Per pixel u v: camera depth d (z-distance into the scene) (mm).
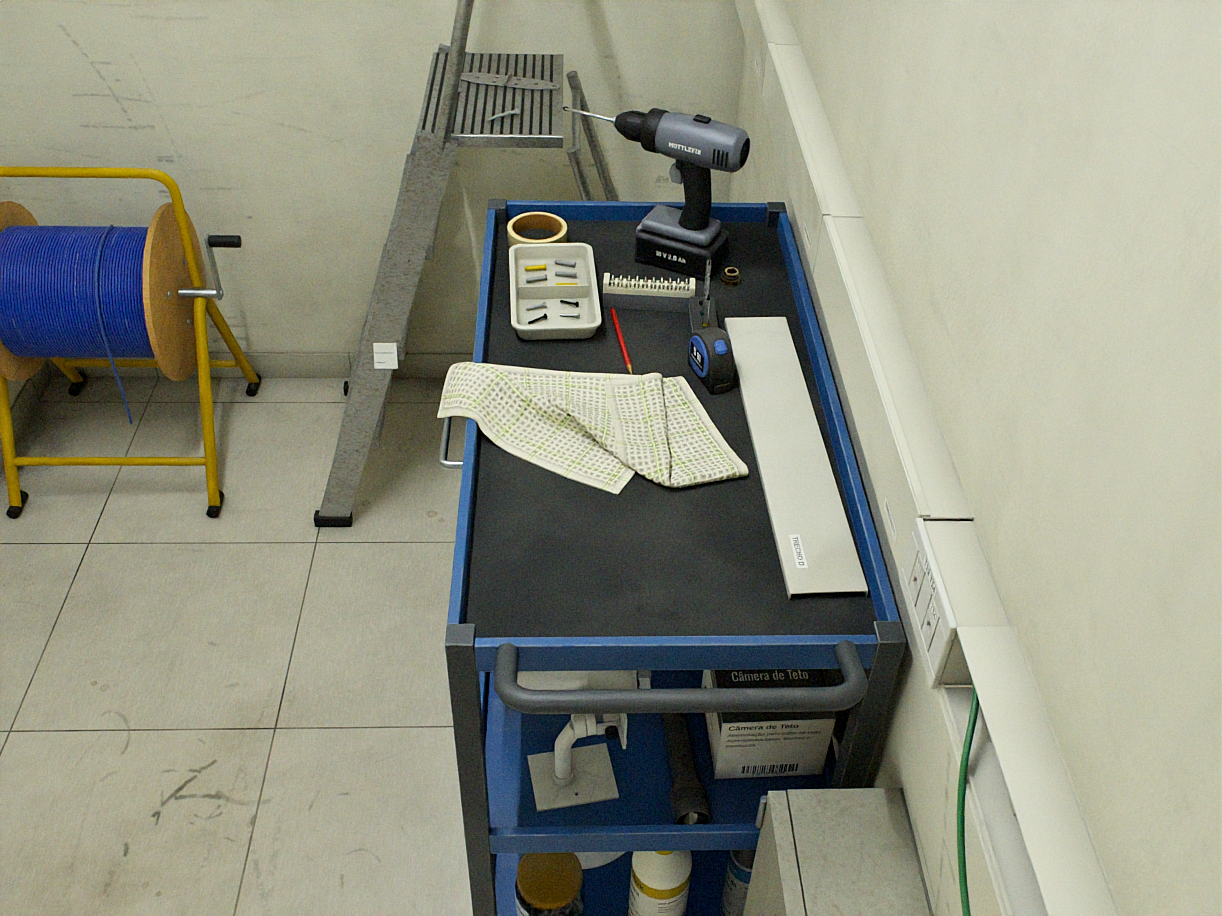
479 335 1518
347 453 2306
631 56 2309
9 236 2236
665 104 2378
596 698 1069
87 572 2309
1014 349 914
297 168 2441
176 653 2167
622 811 1422
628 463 1364
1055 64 838
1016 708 854
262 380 2778
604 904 1682
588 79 2337
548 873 1603
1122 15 737
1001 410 942
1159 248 691
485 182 2478
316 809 1937
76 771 1975
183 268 2358
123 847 1875
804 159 1477
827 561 1258
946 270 1077
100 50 2263
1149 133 703
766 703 1075
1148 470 704
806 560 1259
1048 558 850
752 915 1311
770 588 1240
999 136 946
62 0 2199
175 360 2310
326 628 2223
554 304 1616
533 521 1304
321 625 2228
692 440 1412
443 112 1880
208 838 1892
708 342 1455
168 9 2217
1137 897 718
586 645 1143
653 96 2365
